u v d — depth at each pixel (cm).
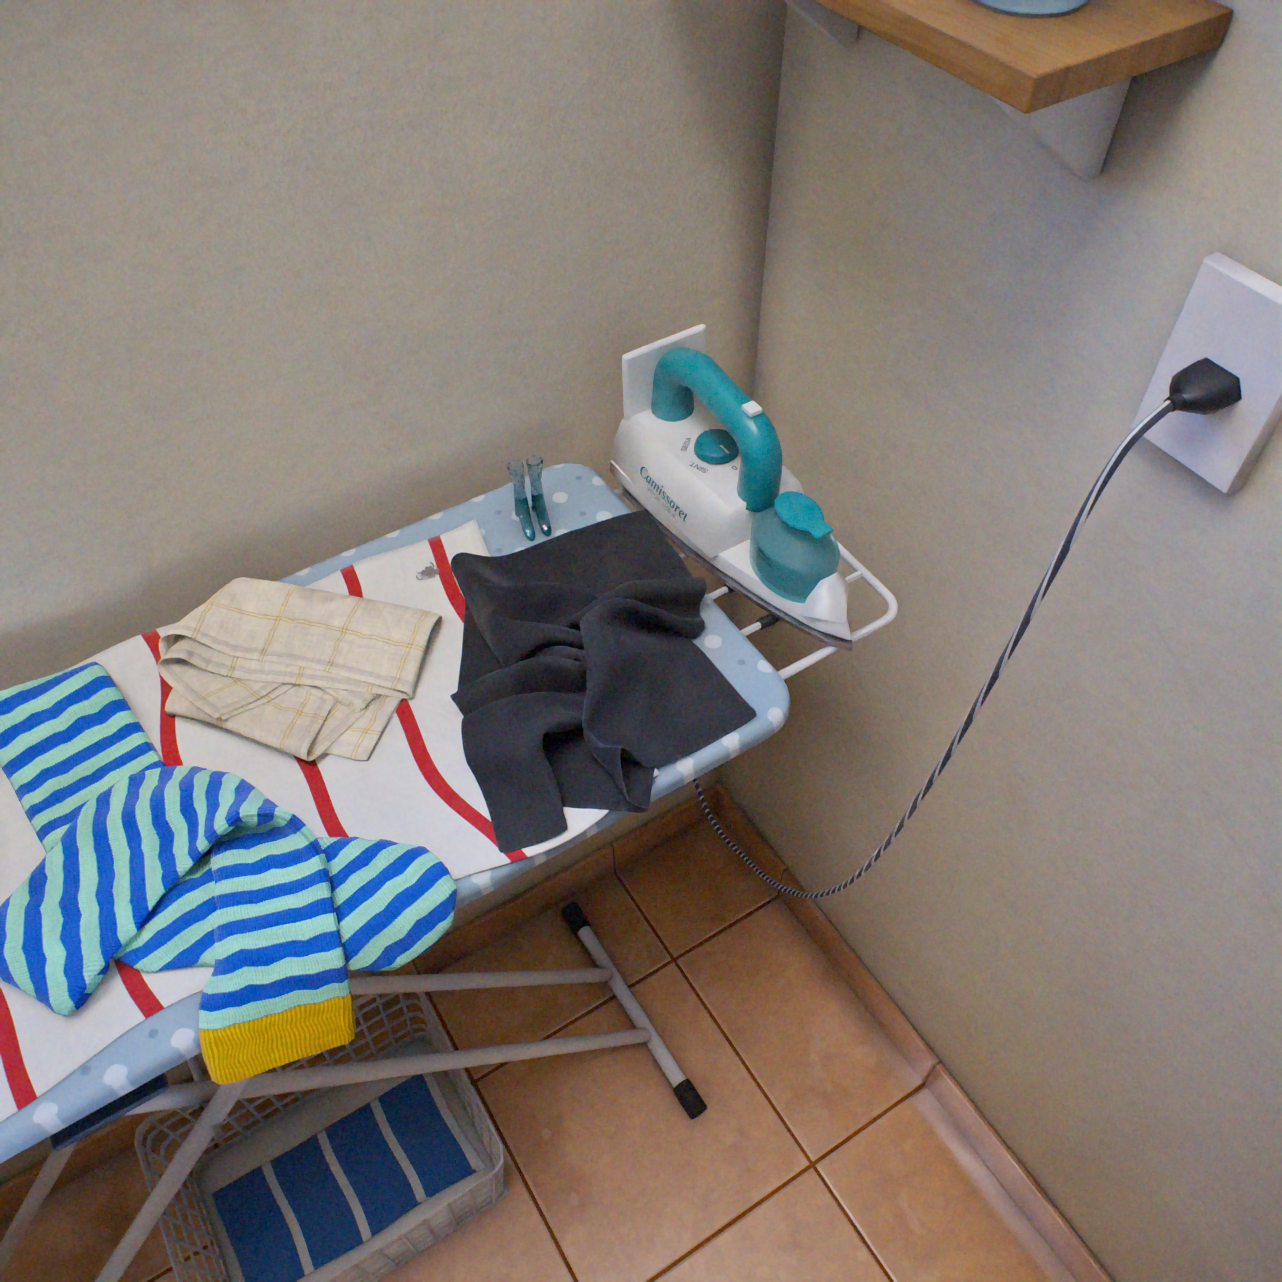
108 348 70.3
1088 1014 104.0
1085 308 69.0
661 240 89.0
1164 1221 108.2
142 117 62.4
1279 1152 88.3
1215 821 78.5
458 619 83.1
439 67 69.7
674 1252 132.2
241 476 82.3
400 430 87.6
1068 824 93.8
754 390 107.8
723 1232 133.5
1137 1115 104.1
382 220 74.6
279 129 66.9
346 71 66.8
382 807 72.7
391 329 80.8
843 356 92.9
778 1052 147.1
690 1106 140.4
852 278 87.5
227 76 63.3
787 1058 146.6
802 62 81.7
